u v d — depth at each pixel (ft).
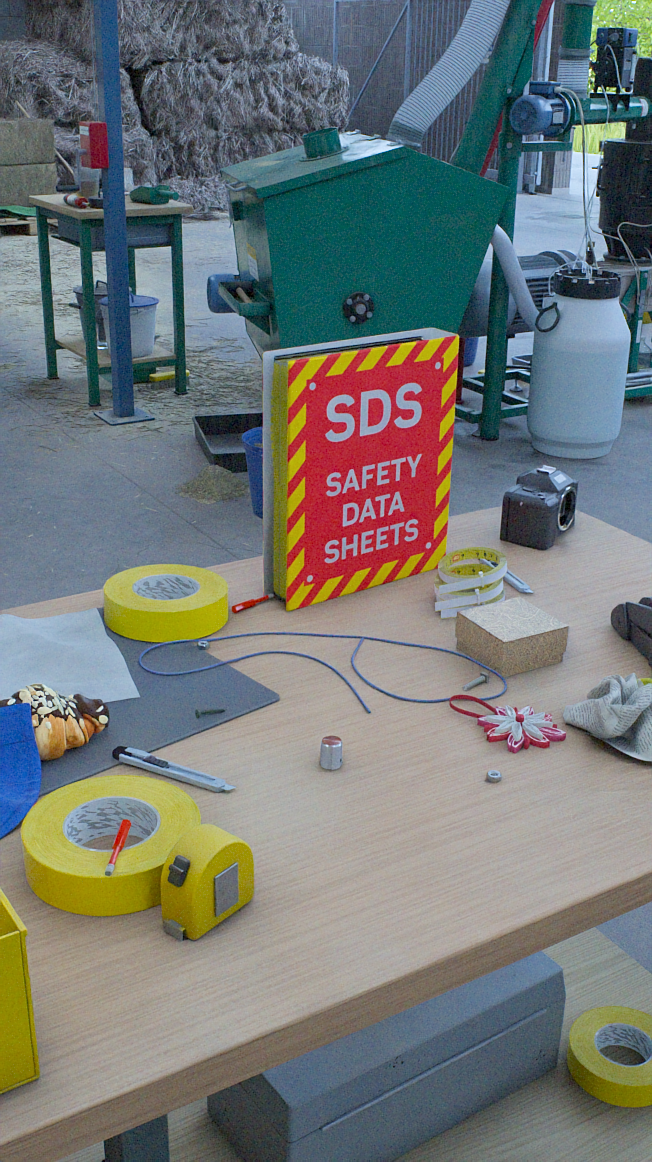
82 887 3.170
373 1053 4.806
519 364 19.915
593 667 4.553
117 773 3.833
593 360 15.391
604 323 15.333
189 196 38.130
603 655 4.645
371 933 3.165
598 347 15.330
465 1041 5.008
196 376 19.498
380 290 14.419
